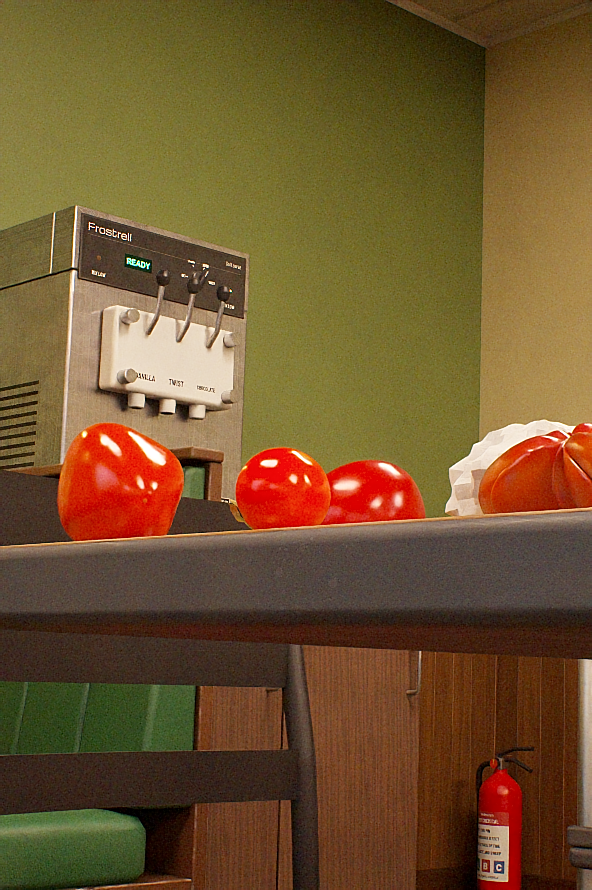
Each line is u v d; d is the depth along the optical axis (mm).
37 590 577
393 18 4848
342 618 458
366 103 4724
